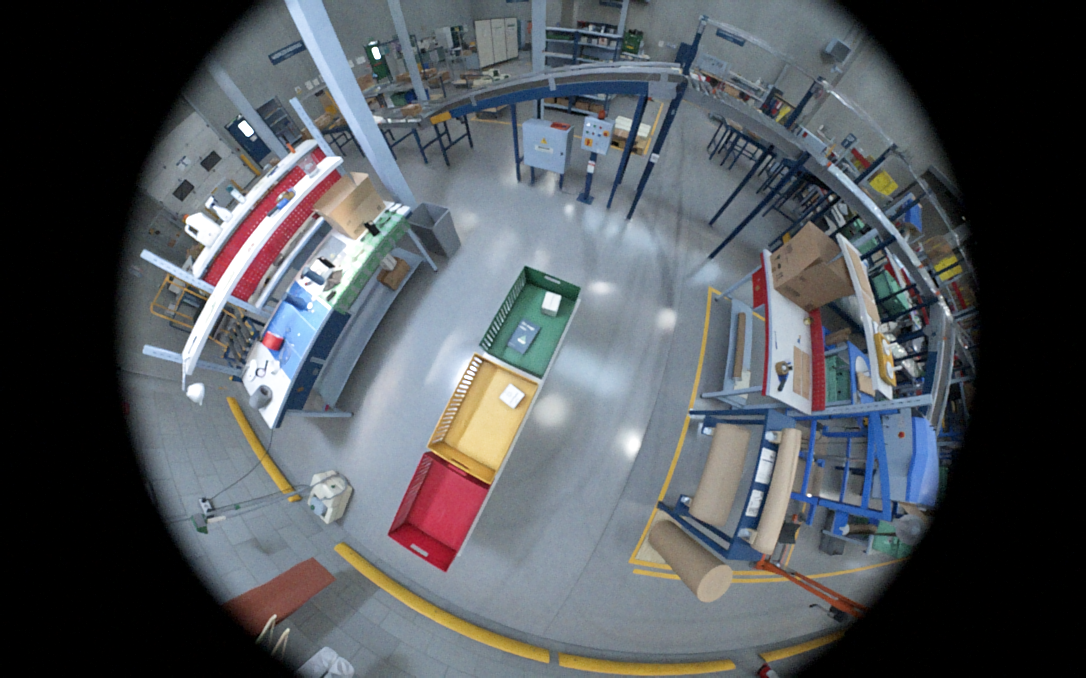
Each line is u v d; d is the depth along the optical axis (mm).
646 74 1430
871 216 900
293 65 2775
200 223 538
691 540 1114
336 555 971
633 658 838
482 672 571
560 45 2850
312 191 1291
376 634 553
